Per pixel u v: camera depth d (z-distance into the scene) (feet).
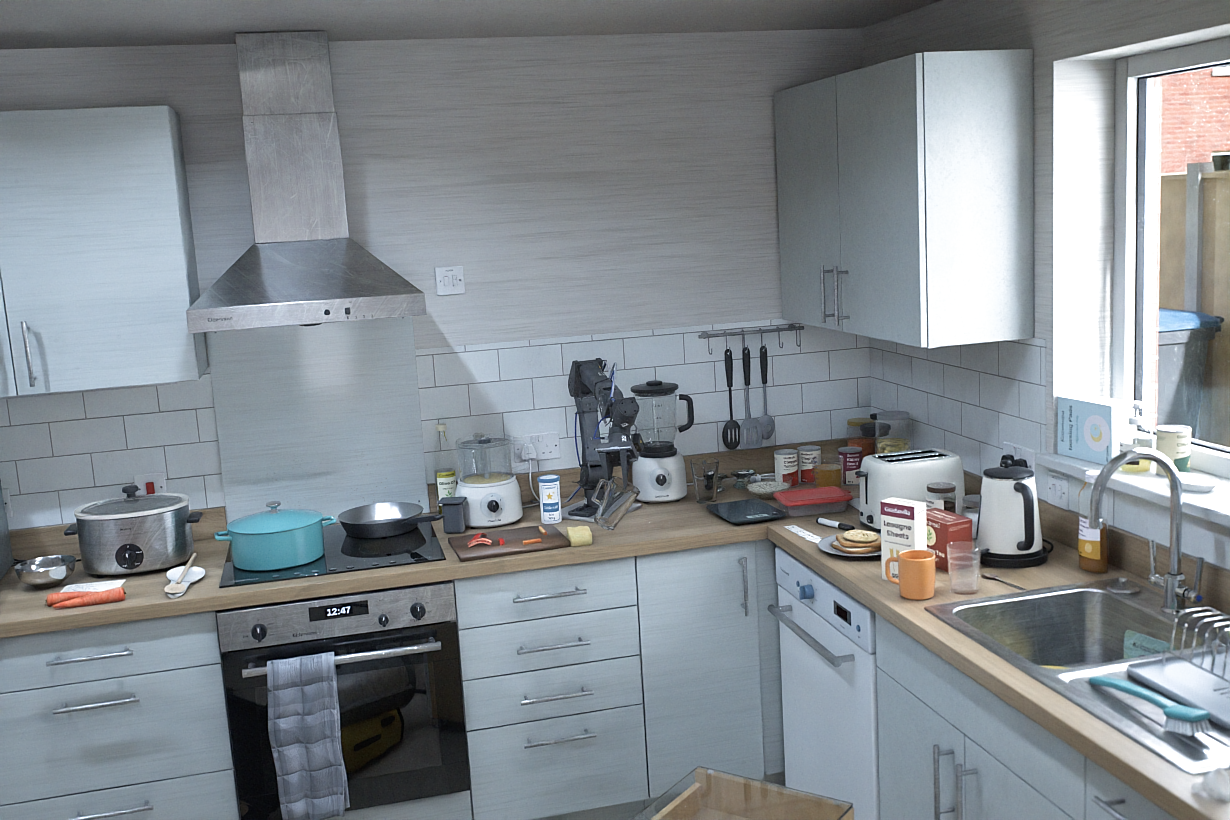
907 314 10.271
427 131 11.944
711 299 12.921
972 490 11.484
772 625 11.545
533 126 12.193
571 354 12.620
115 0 8.927
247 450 11.935
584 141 12.341
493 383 12.461
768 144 12.828
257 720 10.321
